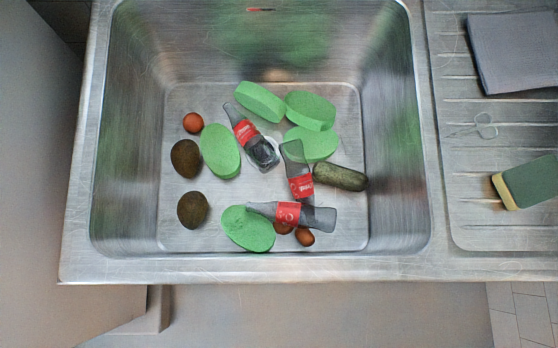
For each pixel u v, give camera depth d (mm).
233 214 815
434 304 1386
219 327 1354
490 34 622
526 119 600
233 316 1364
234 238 798
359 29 732
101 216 585
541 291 1123
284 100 867
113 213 627
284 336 1351
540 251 550
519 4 650
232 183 870
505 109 604
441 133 592
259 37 755
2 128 560
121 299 1014
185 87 925
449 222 558
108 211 609
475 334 1364
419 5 639
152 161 825
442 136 591
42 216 658
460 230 556
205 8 670
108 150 612
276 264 534
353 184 827
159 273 527
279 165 882
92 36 613
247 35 748
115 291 974
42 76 660
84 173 560
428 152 577
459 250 546
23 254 607
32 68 632
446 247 543
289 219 768
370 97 847
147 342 1338
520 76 592
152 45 767
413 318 1373
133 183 716
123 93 673
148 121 802
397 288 1397
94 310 855
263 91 827
